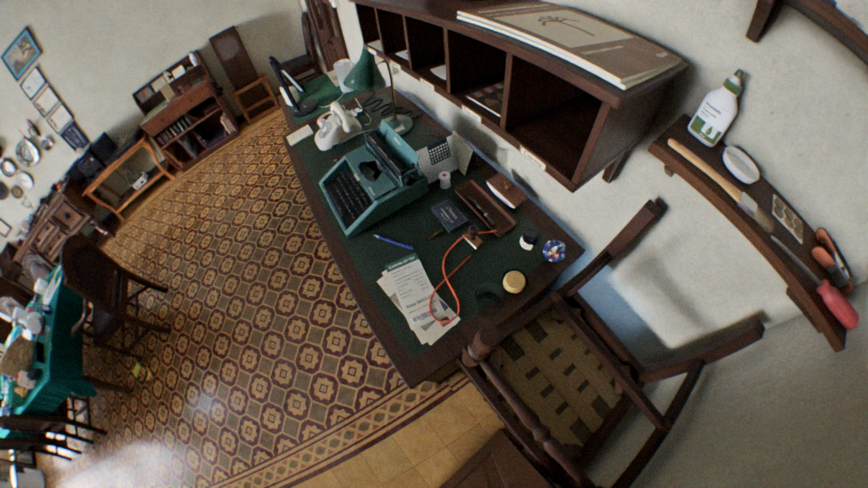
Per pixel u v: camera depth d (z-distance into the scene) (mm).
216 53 1887
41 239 943
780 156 247
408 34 488
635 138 403
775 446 147
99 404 831
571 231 847
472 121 987
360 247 824
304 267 1620
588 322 750
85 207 1404
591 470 487
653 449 343
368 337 1380
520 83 364
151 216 1952
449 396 1206
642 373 615
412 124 1134
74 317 729
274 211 1889
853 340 118
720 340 411
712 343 431
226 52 1956
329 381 1238
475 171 986
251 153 2334
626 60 254
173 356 1213
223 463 890
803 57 149
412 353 648
